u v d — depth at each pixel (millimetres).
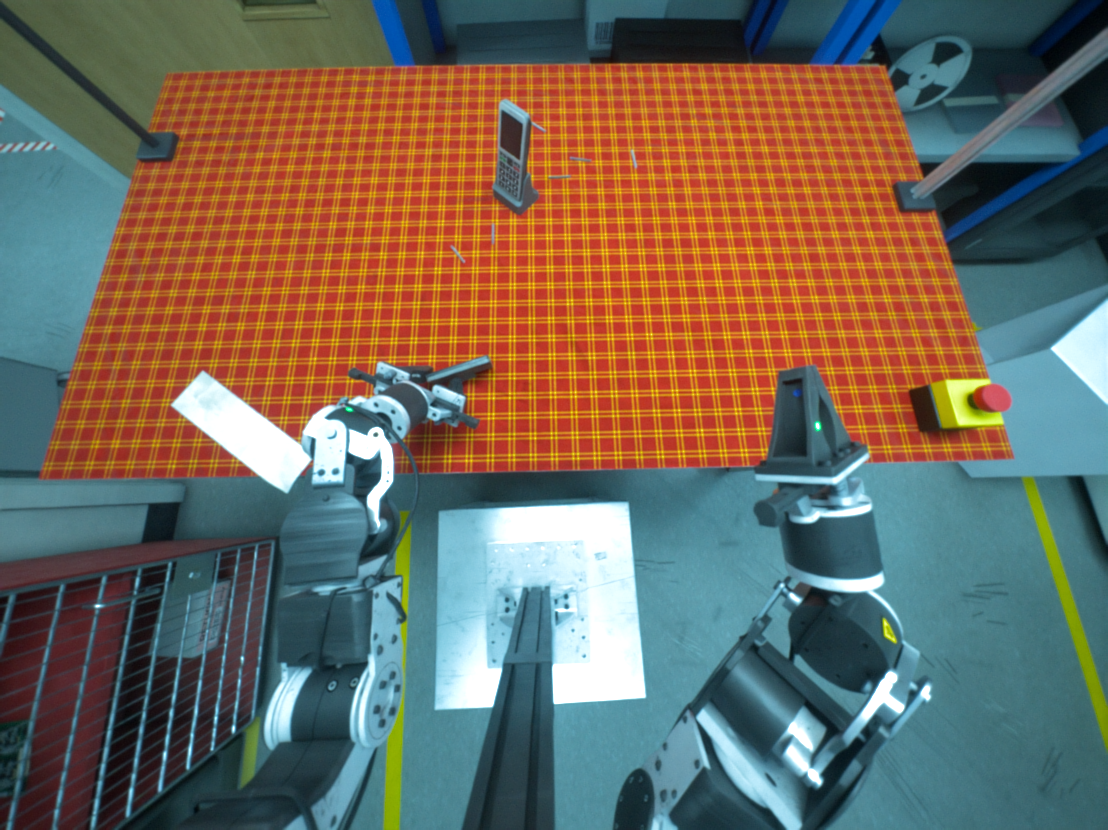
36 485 867
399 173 612
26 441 1098
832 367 534
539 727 317
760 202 603
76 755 659
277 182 606
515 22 923
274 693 255
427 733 1077
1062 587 1182
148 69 818
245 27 753
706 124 642
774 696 236
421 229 585
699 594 1173
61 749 661
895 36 1062
